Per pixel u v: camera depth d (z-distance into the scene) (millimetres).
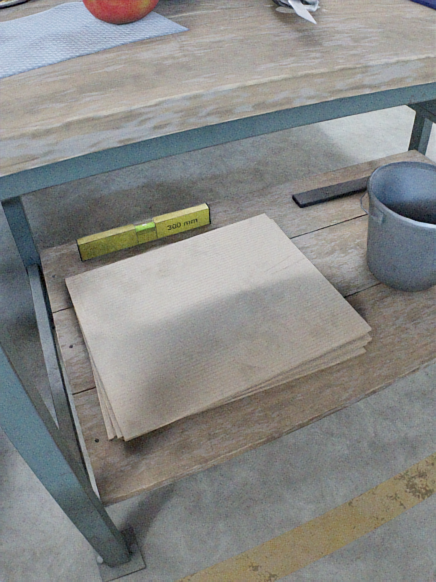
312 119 356
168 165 1746
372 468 891
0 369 374
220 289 922
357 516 820
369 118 2005
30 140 254
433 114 643
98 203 1582
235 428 736
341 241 1063
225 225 1116
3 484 876
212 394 750
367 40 352
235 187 1627
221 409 762
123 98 275
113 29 386
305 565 759
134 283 940
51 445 464
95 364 800
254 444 718
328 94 316
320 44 343
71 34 383
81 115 260
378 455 911
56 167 297
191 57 325
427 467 882
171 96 275
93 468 688
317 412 751
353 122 1976
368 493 852
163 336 840
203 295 911
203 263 978
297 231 1093
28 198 1620
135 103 269
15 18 449
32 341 1153
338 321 853
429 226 798
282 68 305
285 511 837
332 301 890
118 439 725
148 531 814
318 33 364
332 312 870
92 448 713
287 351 808
